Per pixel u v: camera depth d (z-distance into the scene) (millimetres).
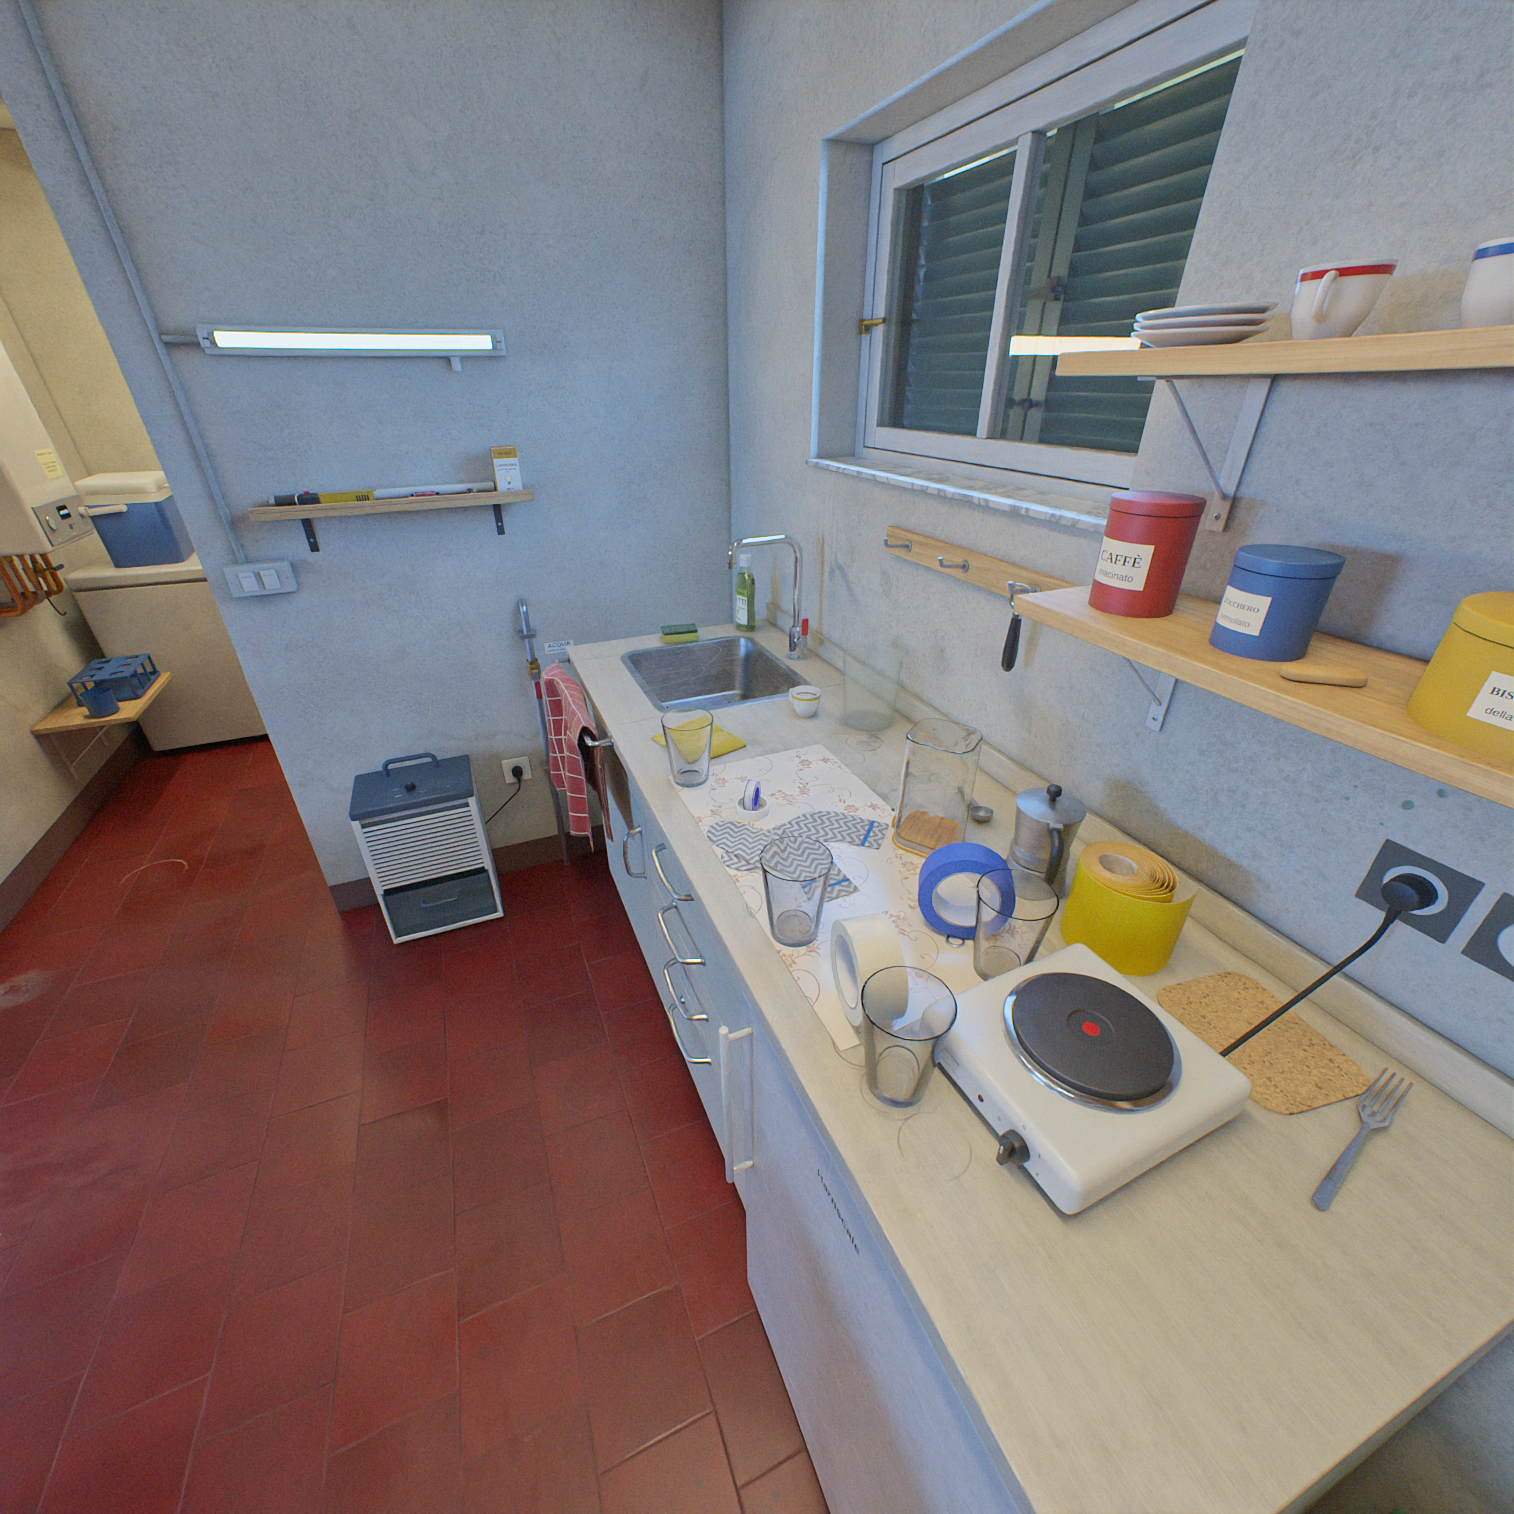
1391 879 697
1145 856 847
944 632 1303
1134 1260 562
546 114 1572
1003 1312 531
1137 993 724
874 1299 666
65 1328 1278
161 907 2277
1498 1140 652
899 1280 572
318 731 1977
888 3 1119
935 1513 630
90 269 1413
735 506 2120
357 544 1806
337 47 1408
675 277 1815
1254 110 691
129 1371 1221
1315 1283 550
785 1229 935
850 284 1493
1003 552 1120
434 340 1613
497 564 1966
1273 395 719
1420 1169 628
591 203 1675
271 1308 1293
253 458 1642
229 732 3236
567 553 2028
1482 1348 561
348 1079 1711
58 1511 1078
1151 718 921
